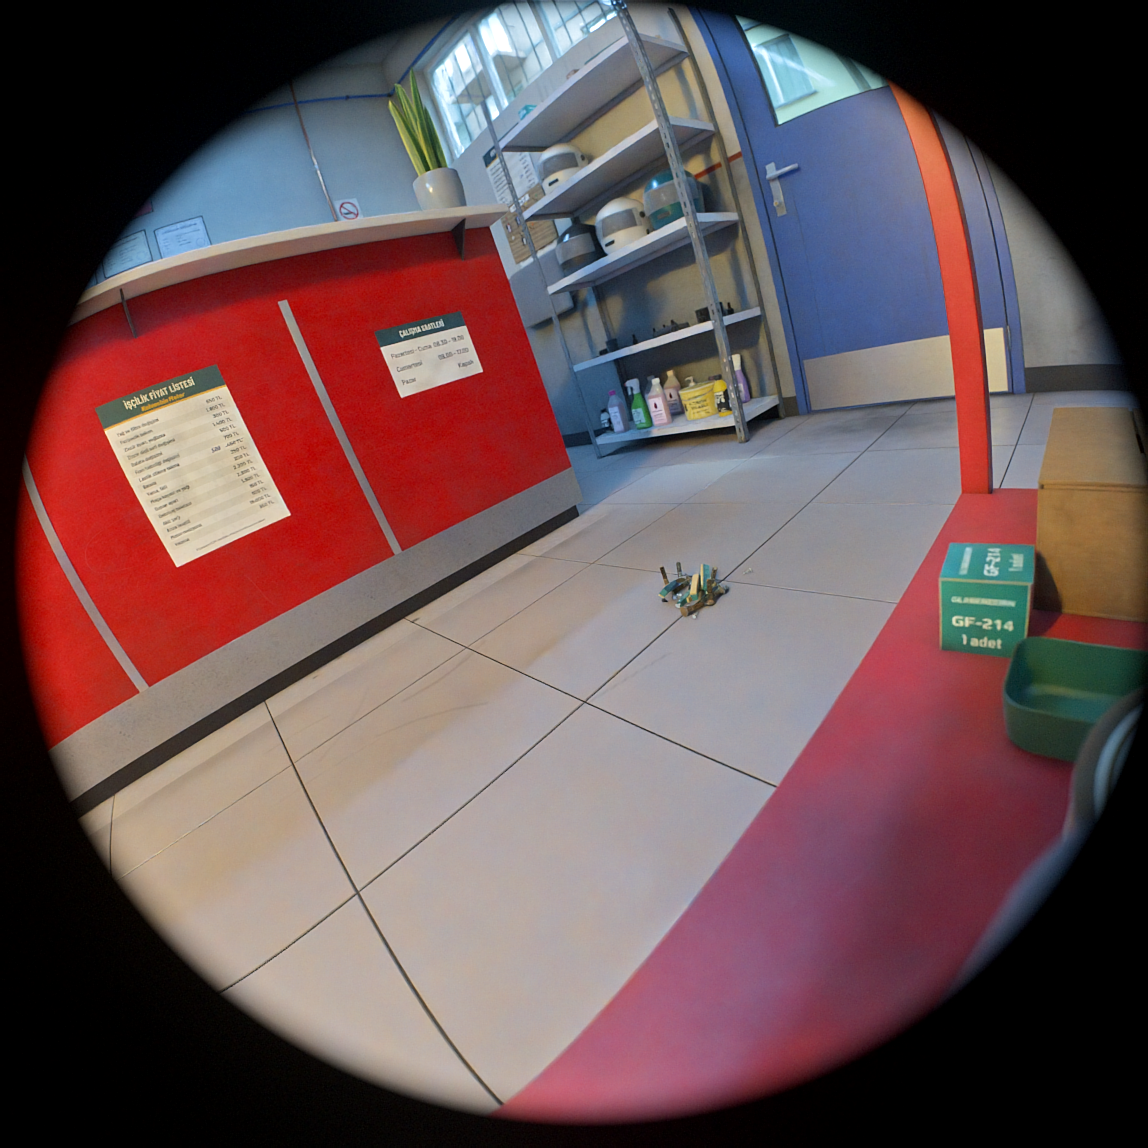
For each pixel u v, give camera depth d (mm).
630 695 851
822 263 1956
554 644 1093
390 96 3104
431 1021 445
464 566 1616
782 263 2070
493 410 1637
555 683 954
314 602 1327
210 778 1000
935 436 1537
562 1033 409
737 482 1726
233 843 783
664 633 995
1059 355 1510
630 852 578
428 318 1462
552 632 1146
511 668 1060
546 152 2216
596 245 2416
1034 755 314
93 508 975
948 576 414
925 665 434
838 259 1904
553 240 2870
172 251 2462
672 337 2204
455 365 1535
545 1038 408
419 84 2941
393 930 560
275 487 1239
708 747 692
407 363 1435
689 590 1101
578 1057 242
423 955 520
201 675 1153
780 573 1069
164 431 1060
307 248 1193
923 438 1555
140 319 990
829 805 345
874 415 1979
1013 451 1249
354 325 1325
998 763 321
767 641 868
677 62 1860
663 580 1212
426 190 1365
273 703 1256
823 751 391
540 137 2371
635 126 2172
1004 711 327
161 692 1094
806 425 2158
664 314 2620
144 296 986
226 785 958
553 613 1235
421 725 963
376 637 1456
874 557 1004
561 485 1847
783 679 768
